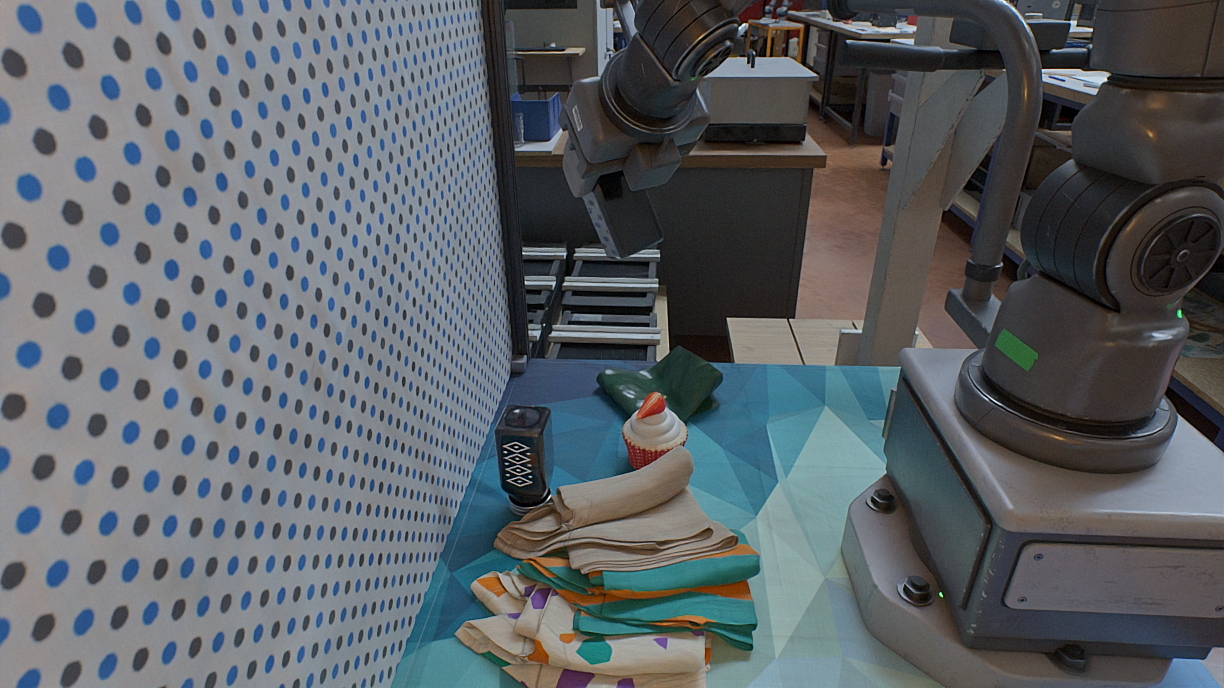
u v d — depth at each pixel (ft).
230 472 0.997
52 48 0.692
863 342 4.346
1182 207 1.219
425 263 1.817
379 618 1.557
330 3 1.269
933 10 2.148
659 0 1.277
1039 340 1.441
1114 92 1.243
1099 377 1.354
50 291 0.695
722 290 7.502
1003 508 1.330
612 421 2.596
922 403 1.757
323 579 1.287
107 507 0.773
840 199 13.772
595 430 2.546
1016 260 9.694
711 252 7.305
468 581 1.913
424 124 1.788
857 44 2.761
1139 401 1.369
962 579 1.482
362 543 1.457
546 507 2.121
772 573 1.926
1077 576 1.366
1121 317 1.335
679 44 1.283
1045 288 1.476
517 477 2.038
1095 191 1.303
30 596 0.680
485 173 2.426
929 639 1.595
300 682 1.210
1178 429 1.538
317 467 1.255
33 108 0.672
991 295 2.161
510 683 1.634
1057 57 2.781
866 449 2.424
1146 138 1.197
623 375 2.762
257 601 1.072
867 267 10.551
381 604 1.567
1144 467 1.410
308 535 1.227
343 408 1.355
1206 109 1.176
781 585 1.887
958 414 1.601
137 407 0.815
